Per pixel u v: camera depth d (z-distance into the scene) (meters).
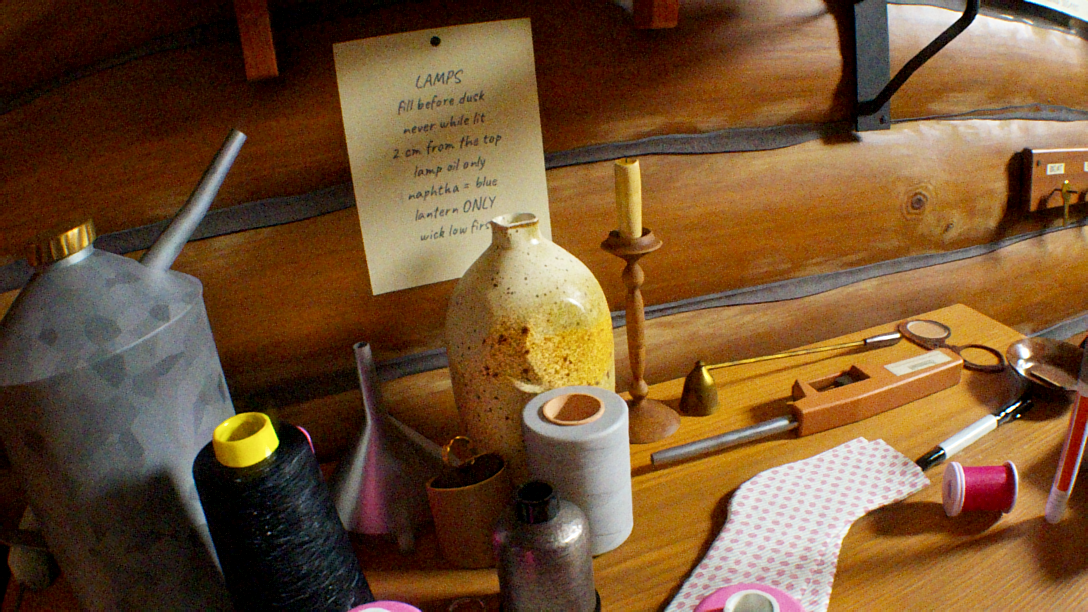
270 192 0.458
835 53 0.540
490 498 0.387
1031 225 0.703
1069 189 0.643
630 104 0.508
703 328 0.603
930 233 0.643
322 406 0.525
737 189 0.561
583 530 0.333
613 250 0.464
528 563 0.321
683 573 0.384
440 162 0.473
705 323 0.603
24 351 0.284
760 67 0.524
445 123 0.464
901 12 0.550
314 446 0.526
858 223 0.609
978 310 0.708
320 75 0.434
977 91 0.603
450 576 0.398
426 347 0.536
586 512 0.384
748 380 0.573
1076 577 0.318
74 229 0.313
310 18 0.424
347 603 0.316
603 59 0.488
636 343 0.500
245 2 0.354
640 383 0.515
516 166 0.490
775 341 0.627
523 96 0.474
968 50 0.581
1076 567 0.324
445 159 0.473
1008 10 0.591
